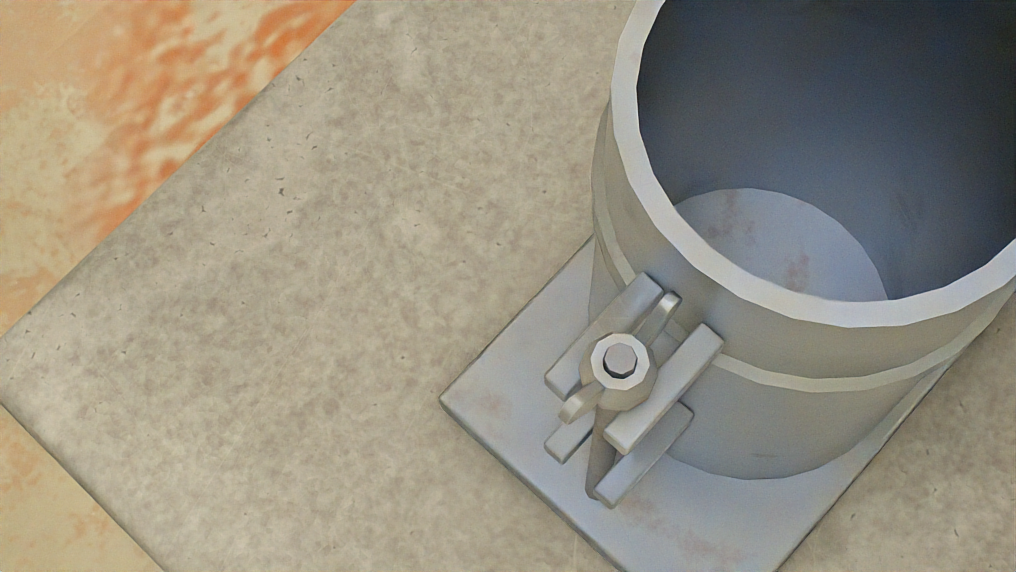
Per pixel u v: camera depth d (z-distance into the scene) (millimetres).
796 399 381
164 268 540
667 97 427
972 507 504
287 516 509
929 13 388
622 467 429
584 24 568
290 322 532
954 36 388
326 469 514
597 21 568
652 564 489
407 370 525
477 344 527
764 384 373
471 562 502
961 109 406
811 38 423
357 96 560
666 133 455
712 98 452
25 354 531
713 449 465
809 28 418
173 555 506
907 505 505
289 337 530
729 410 418
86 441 520
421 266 537
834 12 407
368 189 548
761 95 459
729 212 528
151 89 897
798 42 426
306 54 568
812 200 525
